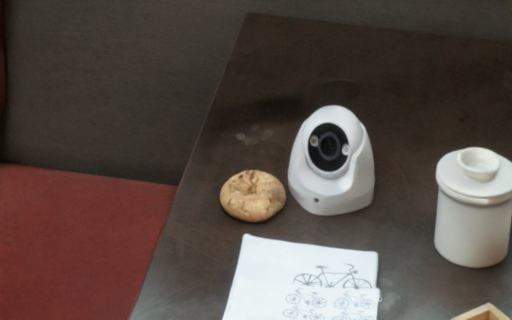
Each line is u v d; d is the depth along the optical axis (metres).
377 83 2.403
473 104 2.359
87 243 2.554
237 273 1.951
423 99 2.366
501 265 2.009
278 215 2.086
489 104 2.361
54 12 2.666
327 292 1.914
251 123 2.286
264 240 2.010
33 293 2.434
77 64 2.698
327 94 2.368
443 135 2.279
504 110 2.348
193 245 2.019
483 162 2.012
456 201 1.973
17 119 2.763
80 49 2.685
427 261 2.010
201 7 2.613
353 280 1.953
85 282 2.465
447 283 1.971
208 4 2.609
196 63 2.656
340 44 2.507
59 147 2.771
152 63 2.671
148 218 2.622
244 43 2.497
